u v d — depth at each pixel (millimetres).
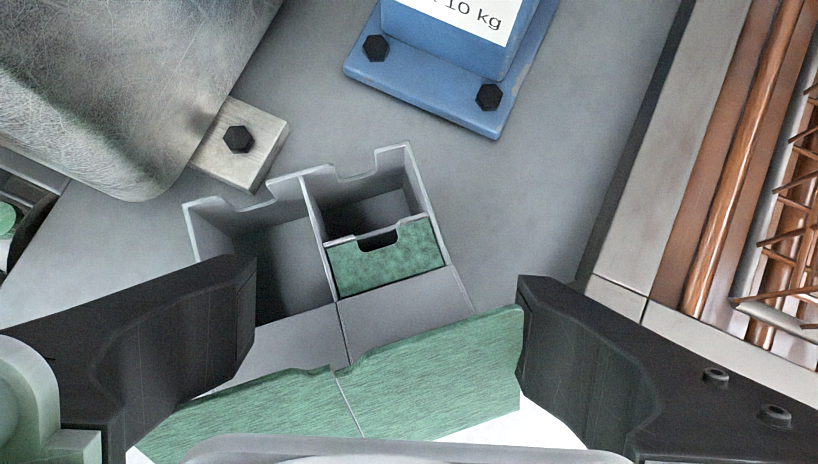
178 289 121
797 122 194
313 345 191
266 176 281
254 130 274
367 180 251
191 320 121
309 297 265
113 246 270
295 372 123
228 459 53
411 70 288
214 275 131
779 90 300
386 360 125
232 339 132
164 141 238
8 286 263
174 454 130
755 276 274
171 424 122
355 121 291
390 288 204
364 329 193
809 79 198
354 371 125
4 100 161
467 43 265
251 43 273
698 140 197
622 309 181
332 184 241
